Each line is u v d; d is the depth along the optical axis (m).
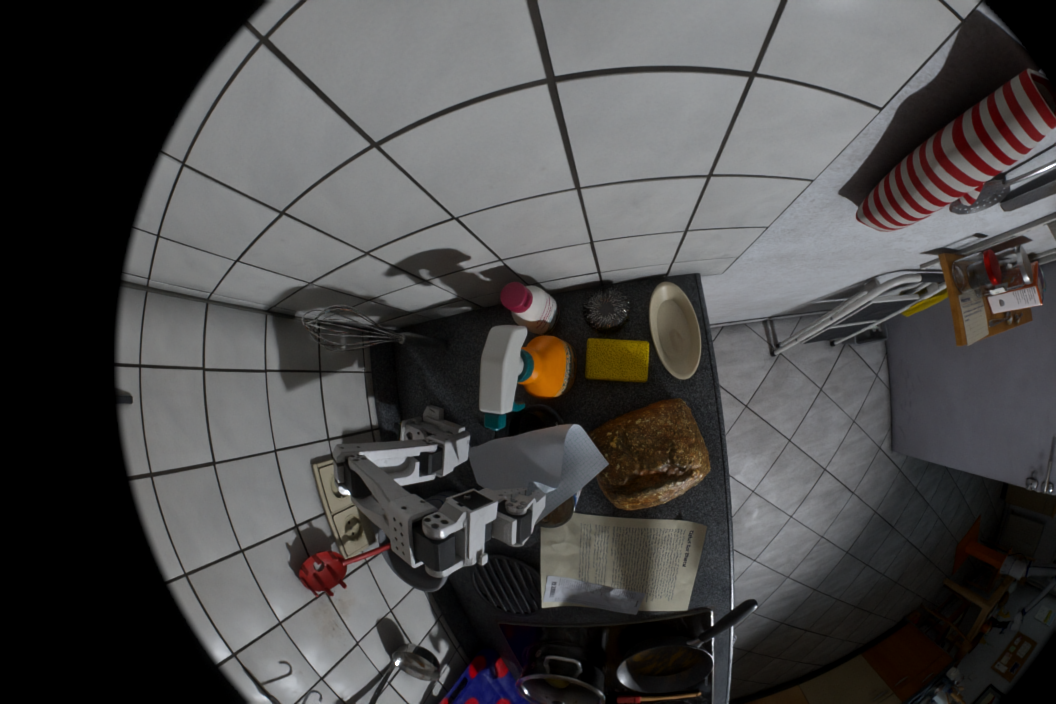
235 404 0.141
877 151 0.149
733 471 1.306
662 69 0.100
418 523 0.185
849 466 1.303
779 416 1.315
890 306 0.735
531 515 0.259
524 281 0.388
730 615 0.380
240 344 0.155
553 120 0.128
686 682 0.400
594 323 0.437
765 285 0.630
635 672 0.429
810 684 1.083
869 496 1.295
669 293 0.455
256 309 0.179
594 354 0.429
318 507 0.240
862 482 1.298
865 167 0.175
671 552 0.451
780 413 1.315
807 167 0.182
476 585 0.434
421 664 0.255
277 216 0.098
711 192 0.227
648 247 0.339
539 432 0.351
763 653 1.254
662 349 0.456
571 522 0.453
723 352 1.326
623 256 0.357
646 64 0.096
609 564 0.450
